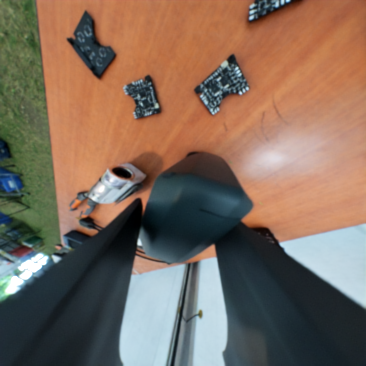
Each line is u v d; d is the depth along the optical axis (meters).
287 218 0.203
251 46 0.100
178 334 0.266
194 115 0.141
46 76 0.152
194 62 0.114
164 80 0.128
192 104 0.135
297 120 0.123
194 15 0.097
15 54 0.716
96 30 0.116
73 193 0.316
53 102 0.172
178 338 0.261
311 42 0.093
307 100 0.112
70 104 0.168
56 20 0.118
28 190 1.836
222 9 0.093
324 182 0.154
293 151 0.140
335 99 0.108
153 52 0.116
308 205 0.179
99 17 0.110
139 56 0.120
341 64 0.096
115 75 0.135
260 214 0.212
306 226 0.205
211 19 0.097
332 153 0.133
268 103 0.120
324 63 0.097
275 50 0.099
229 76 0.111
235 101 0.125
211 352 0.220
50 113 0.184
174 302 0.377
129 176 0.182
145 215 0.058
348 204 0.164
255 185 0.179
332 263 0.189
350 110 0.110
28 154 1.295
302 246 0.235
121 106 0.154
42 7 0.115
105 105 0.158
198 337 0.254
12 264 4.628
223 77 0.111
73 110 0.172
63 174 0.274
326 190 0.159
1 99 0.946
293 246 0.247
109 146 0.197
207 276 0.356
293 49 0.096
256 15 0.088
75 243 0.502
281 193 0.177
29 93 0.861
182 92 0.130
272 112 0.123
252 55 0.103
